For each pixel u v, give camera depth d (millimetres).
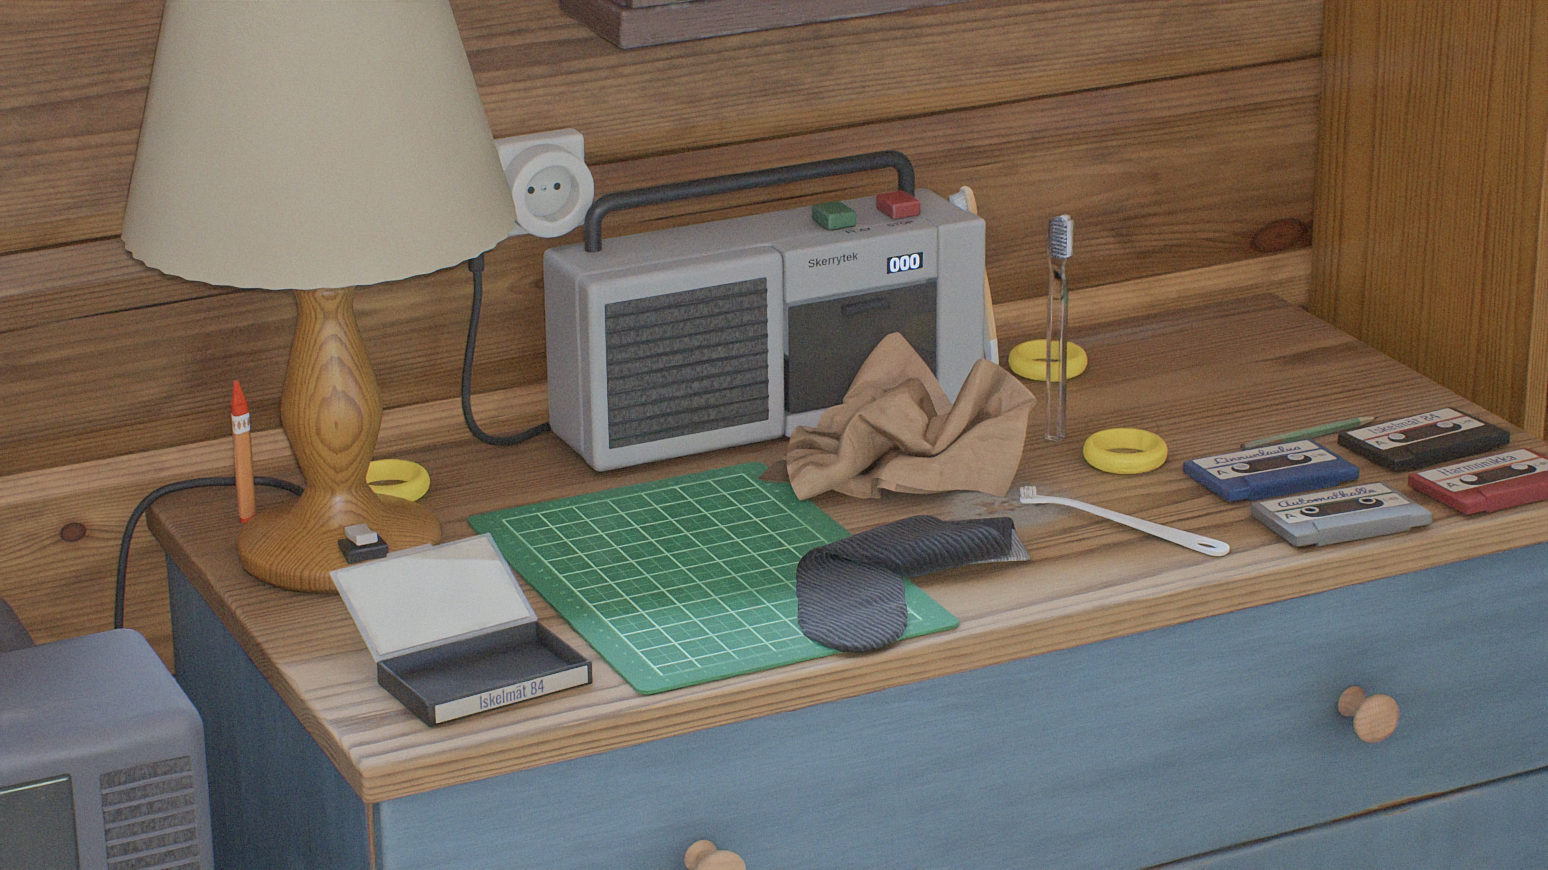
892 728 2219
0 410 2372
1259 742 2354
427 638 2171
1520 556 2399
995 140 2641
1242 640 2318
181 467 2446
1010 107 2646
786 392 2499
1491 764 2453
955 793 2258
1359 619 2356
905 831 2251
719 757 2170
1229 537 2345
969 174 2641
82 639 2123
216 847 2466
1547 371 2568
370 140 2135
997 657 2221
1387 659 2379
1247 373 2625
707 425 2473
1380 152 2684
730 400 2474
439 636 2174
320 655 2193
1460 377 2639
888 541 2294
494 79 2449
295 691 2155
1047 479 2441
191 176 2149
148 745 2023
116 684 2065
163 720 2028
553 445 2509
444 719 2102
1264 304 2763
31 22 2293
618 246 2470
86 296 2372
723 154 2553
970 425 2430
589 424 2443
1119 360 2653
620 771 2142
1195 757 2335
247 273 2138
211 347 2423
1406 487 2420
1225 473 2420
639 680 2148
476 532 2368
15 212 2332
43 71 2308
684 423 2464
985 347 2632
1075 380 2615
